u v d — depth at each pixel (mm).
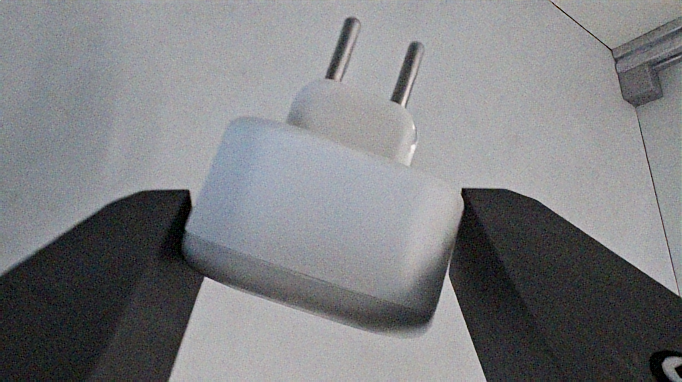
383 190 80
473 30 426
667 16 581
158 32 233
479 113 393
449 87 376
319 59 296
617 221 500
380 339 263
